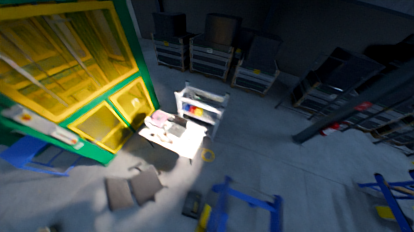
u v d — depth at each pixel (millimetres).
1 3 615
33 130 998
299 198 2018
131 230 1538
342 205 1960
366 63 2222
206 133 2480
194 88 2121
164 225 1628
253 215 1809
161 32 3704
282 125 3243
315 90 3143
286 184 2179
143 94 2472
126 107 2568
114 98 1805
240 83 3970
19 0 676
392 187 1757
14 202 1510
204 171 2242
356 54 2438
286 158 2563
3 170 1762
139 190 1547
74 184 1812
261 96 4038
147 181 1638
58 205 1589
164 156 2359
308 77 3507
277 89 4532
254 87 3878
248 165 2393
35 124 998
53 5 837
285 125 3255
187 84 2096
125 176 2018
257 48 2949
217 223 1110
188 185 2047
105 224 1538
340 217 1827
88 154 1664
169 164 2263
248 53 3160
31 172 1819
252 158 2505
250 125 3127
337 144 2964
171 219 1688
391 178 2387
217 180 2151
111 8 1258
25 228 1352
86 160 2103
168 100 3469
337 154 2742
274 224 1190
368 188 2199
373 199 2050
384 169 2542
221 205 1241
